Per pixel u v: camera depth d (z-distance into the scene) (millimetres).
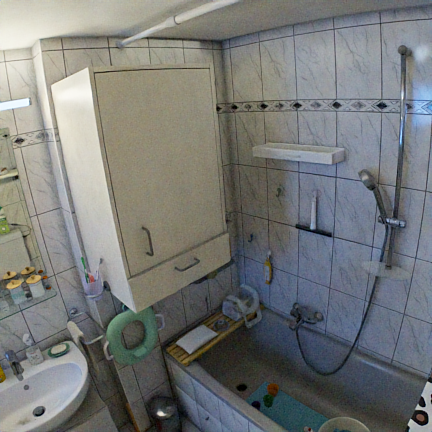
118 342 1525
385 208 1297
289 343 1890
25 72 1146
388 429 1433
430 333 1273
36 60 1115
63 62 1125
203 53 1592
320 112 1387
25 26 856
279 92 1509
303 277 1757
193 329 1879
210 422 1658
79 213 1253
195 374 1584
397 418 1402
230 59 1659
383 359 1500
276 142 1620
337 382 1671
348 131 1318
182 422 1880
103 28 1084
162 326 1702
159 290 1175
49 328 1430
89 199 1114
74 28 1008
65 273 1449
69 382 1360
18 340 1324
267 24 1308
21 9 705
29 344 1293
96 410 1355
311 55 1322
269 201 1777
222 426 1561
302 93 1421
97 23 1002
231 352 2093
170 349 1744
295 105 1469
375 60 1130
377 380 1479
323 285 1670
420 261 1237
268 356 2034
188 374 1622
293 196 1646
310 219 1610
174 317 1819
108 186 967
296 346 1854
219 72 1695
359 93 1226
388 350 1465
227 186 1917
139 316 1586
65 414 1106
